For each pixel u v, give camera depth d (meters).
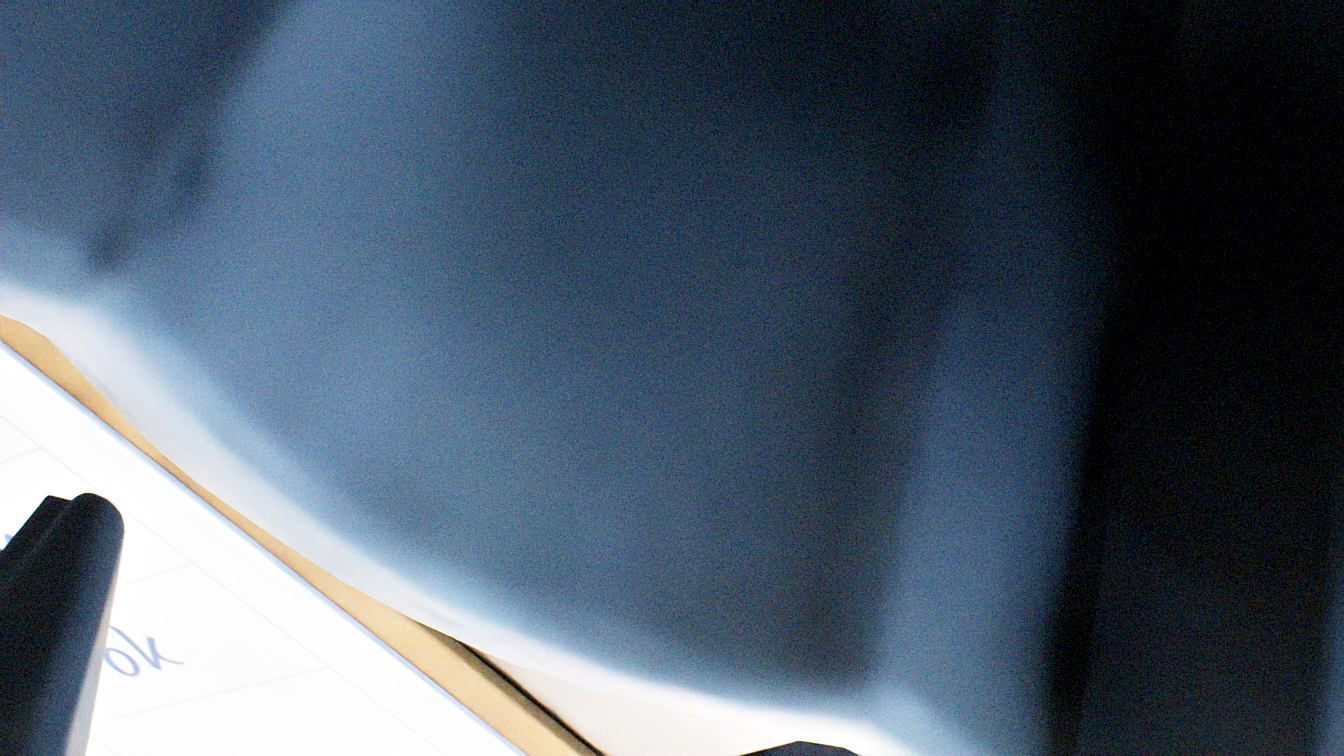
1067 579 0.167
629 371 0.162
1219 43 0.189
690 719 0.353
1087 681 0.164
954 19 0.180
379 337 0.151
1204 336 0.176
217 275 0.141
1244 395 0.171
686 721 0.354
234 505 0.146
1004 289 0.170
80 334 0.134
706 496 0.158
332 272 0.149
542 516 0.154
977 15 0.180
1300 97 0.184
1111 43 0.186
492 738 0.362
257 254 0.144
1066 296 0.176
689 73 0.175
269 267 0.145
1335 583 0.160
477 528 0.152
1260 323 0.175
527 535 0.153
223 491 0.144
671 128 0.172
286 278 0.146
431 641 0.343
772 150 0.174
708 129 0.173
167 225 0.136
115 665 0.364
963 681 0.156
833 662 0.152
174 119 0.138
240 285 0.142
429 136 0.158
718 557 0.156
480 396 0.155
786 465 0.160
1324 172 0.180
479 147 0.161
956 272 0.168
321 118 0.149
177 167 0.137
